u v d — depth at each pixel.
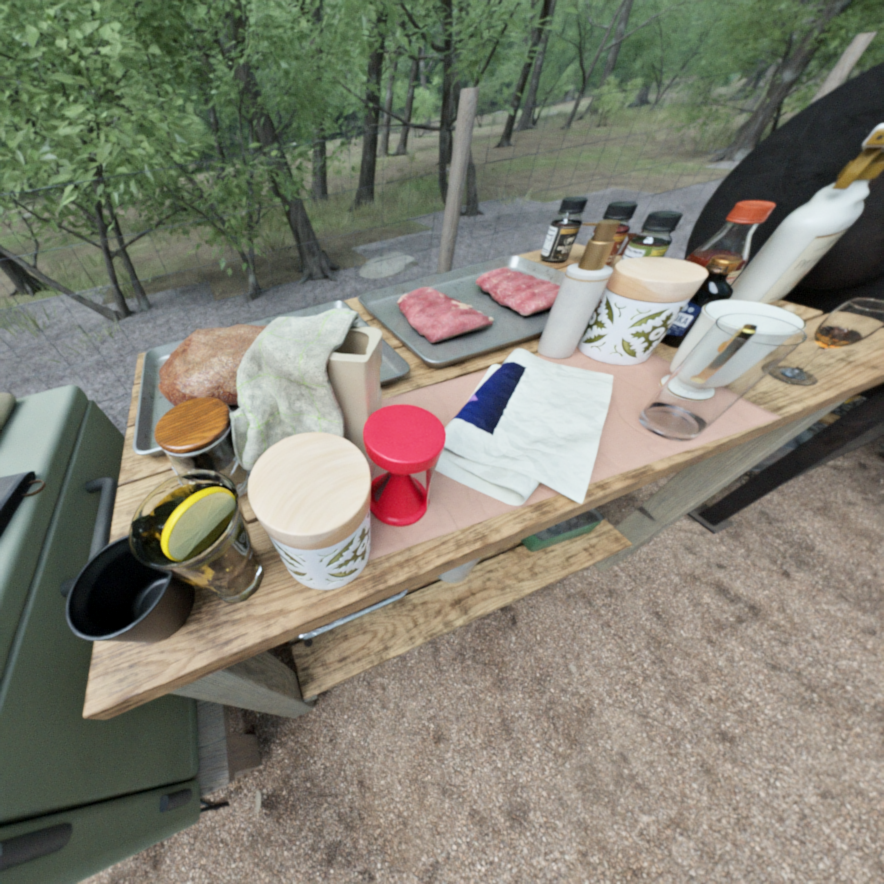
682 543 1.138
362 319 0.685
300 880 0.723
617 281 0.478
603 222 0.437
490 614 1.047
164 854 0.770
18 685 0.337
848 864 0.666
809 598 0.987
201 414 0.370
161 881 0.743
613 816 0.740
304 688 0.795
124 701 0.285
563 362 0.550
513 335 0.623
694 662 0.912
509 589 0.902
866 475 1.240
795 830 0.701
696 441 0.410
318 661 0.831
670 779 0.769
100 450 0.642
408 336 0.662
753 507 1.200
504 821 0.751
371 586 0.329
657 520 0.868
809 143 0.689
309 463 0.277
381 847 0.744
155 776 0.490
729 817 0.722
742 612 0.981
